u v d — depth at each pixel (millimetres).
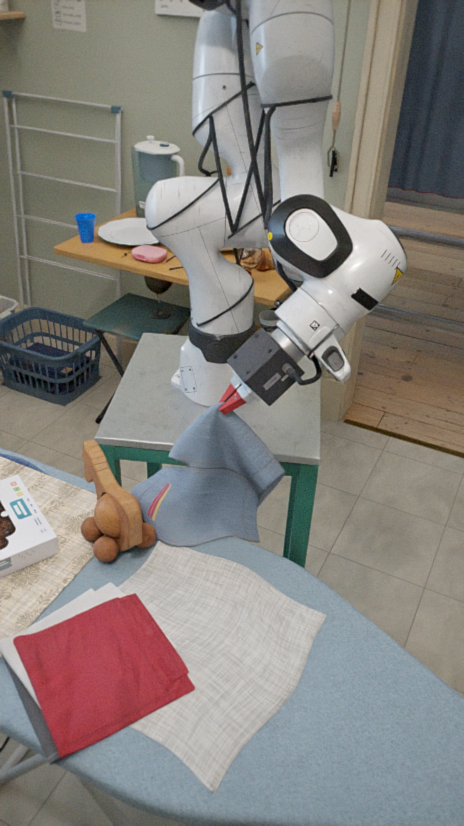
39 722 725
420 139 2661
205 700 758
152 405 1221
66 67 2528
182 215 1037
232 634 832
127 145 2577
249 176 1002
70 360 2675
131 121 2518
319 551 2154
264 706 754
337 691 773
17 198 2961
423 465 2532
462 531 2248
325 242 831
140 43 2350
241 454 934
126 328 2400
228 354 1173
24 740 724
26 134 2766
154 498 972
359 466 2516
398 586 2044
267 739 724
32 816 1476
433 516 2304
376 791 682
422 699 768
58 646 796
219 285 1103
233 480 1001
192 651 811
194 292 1135
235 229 1039
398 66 2044
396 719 747
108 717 730
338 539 2200
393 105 2119
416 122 2627
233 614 857
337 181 2279
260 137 995
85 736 713
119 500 882
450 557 2149
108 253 2189
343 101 2141
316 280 853
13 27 2541
